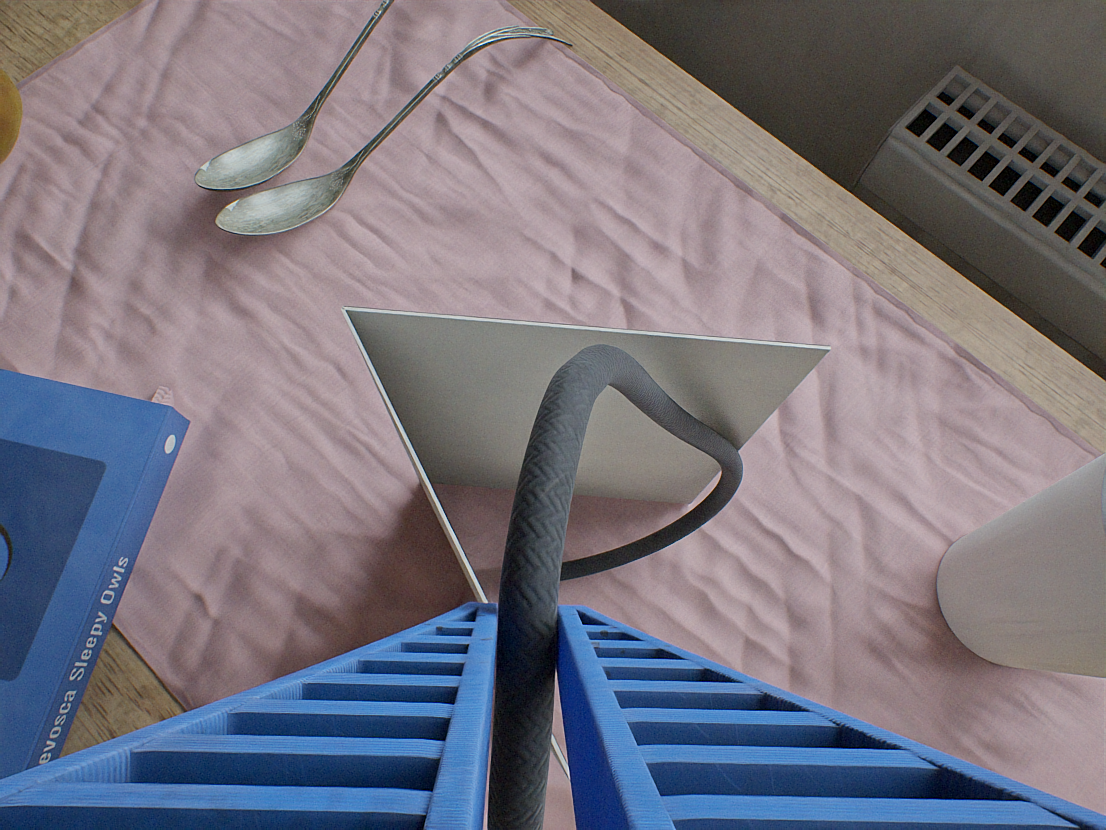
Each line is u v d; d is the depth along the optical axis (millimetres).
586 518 343
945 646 329
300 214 387
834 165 622
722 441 244
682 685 68
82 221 387
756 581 336
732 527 344
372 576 332
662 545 321
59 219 387
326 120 413
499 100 421
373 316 193
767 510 347
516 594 97
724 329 377
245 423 354
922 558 341
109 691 314
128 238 385
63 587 306
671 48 661
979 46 473
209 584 329
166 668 317
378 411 358
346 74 423
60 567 309
